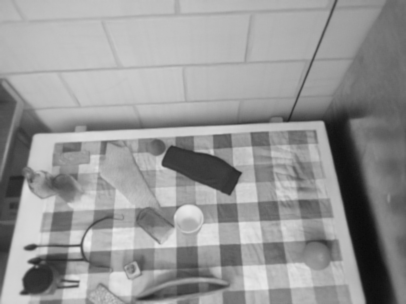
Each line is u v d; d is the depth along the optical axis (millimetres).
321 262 898
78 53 1017
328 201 1045
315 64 1112
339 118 1149
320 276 952
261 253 980
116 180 1064
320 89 1237
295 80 1183
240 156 1115
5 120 1128
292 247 987
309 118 1416
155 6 879
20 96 1190
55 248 993
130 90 1189
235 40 999
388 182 861
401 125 793
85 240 1003
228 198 1053
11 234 1618
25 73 1085
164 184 1076
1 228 1631
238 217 1027
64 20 905
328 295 930
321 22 953
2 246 1594
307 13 923
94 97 1216
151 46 1005
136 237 1005
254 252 982
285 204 1043
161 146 1085
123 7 877
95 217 1032
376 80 896
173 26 941
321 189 1063
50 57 1026
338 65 1122
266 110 1345
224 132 1156
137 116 1340
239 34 979
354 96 1029
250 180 1078
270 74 1147
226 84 1185
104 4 866
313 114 1389
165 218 1028
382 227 901
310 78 1177
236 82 1177
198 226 1007
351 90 1047
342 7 910
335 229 1008
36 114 1295
